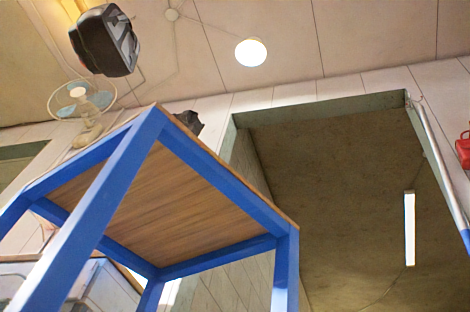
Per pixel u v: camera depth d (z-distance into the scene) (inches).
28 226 70.88
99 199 20.61
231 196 32.55
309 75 92.18
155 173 33.75
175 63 94.28
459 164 57.30
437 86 76.76
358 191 129.71
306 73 91.92
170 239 40.31
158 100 102.42
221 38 88.47
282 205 139.04
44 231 68.42
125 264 42.16
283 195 135.41
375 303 177.16
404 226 138.90
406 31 82.41
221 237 39.00
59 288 16.68
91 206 20.00
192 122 48.93
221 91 98.17
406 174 122.09
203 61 93.01
